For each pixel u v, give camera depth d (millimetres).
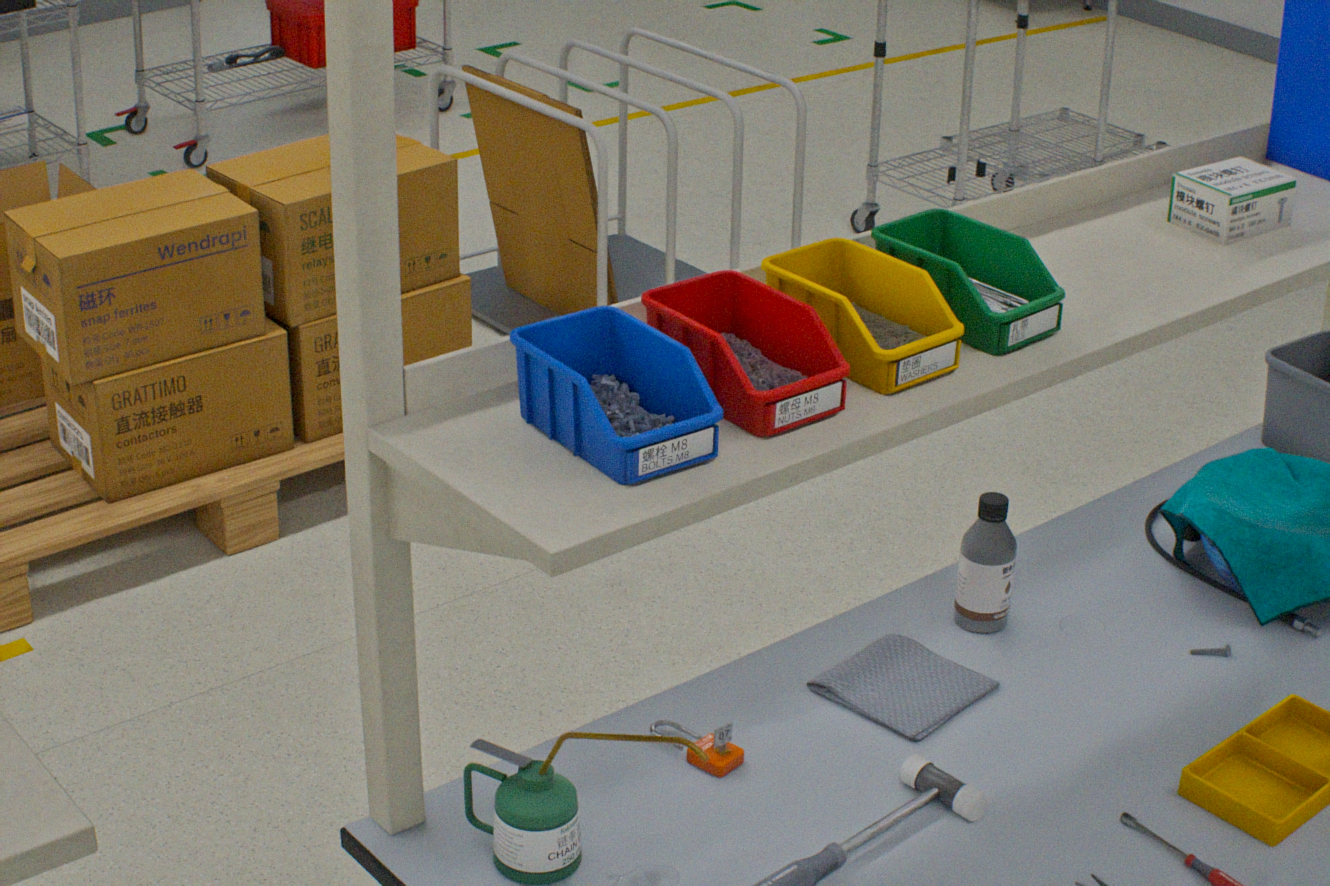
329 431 3923
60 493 3699
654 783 1899
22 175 4185
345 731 3299
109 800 3102
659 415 1601
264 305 3837
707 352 1635
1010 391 1728
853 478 4136
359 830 1822
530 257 4758
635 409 1614
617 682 3451
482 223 5413
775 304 1698
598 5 7527
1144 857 1798
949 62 6935
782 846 1815
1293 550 2091
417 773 1806
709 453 1574
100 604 3633
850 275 1813
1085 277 1944
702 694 2036
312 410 3877
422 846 1804
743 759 1925
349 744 3267
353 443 1650
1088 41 7272
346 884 2943
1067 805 1871
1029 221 2073
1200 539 2332
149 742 3250
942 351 1714
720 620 3637
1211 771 1910
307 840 3034
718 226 5420
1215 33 7304
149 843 3009
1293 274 1973
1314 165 2249
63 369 3554
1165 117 6452
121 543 3837
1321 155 2237
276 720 3321
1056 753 1948
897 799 1880
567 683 3445
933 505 4037
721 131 6161
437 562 3802
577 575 3770
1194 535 2325
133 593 3672
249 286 3689
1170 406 4472
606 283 4370
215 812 3088
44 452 3848
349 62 1489
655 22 7314
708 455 1571
